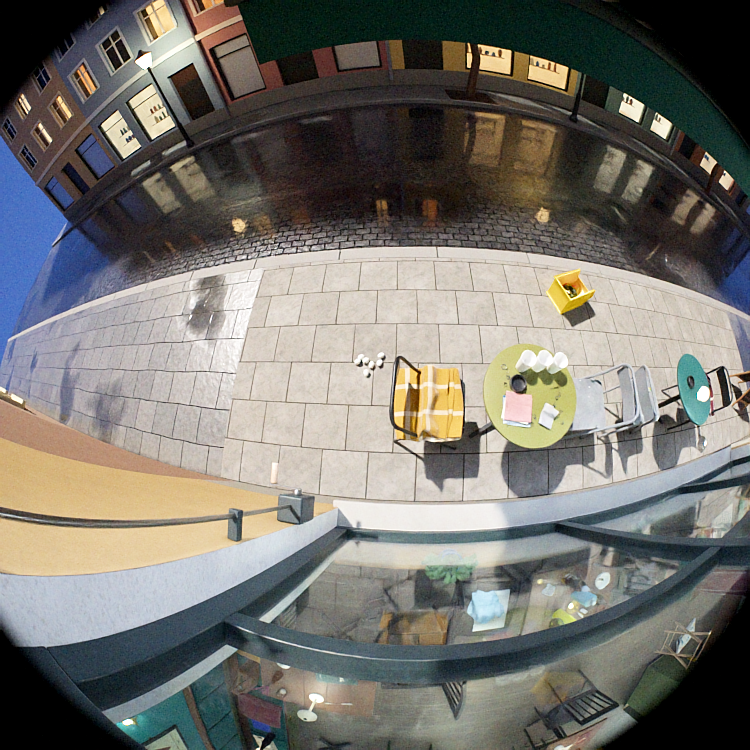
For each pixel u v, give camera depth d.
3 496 0.140
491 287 2.481
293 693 0.875
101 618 0.138
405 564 1.273
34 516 0.116
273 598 0.498
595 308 2.250
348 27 0.239
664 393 1.800
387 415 2.206
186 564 0.345
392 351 2.387
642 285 2.246
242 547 0.528
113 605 0.170
